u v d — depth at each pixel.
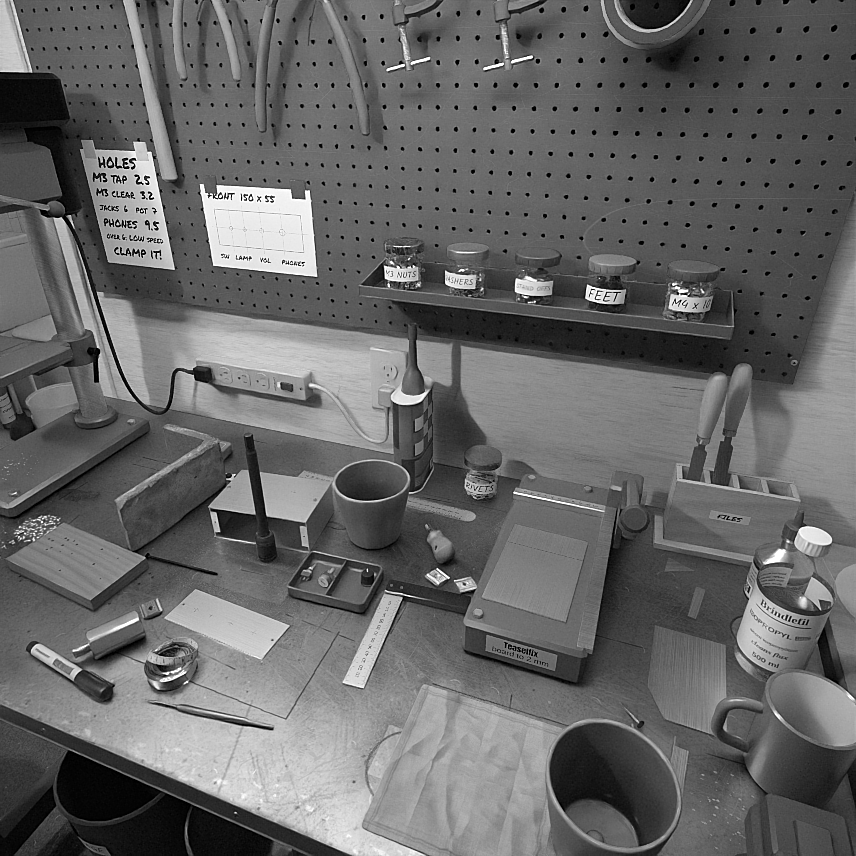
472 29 0.748
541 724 0.640
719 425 0.887
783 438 0.863
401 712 0.654
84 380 1.100
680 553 0.873
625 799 0.552
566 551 0.800
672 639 0.737
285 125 0.887
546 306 0.775
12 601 0.795
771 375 0.808
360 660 0.709
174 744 0.623
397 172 0.861
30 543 0.895
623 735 0.535
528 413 0.988
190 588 0.815
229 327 1.126
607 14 0.634
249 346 1.129
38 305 3.054
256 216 0.971
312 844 0.550
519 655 0.691
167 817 1.172
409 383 0.942
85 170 1.048
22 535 0.911
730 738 0.596
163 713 0.653
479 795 0.576
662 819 0.497
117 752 0.615
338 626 0.757
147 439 1.156
